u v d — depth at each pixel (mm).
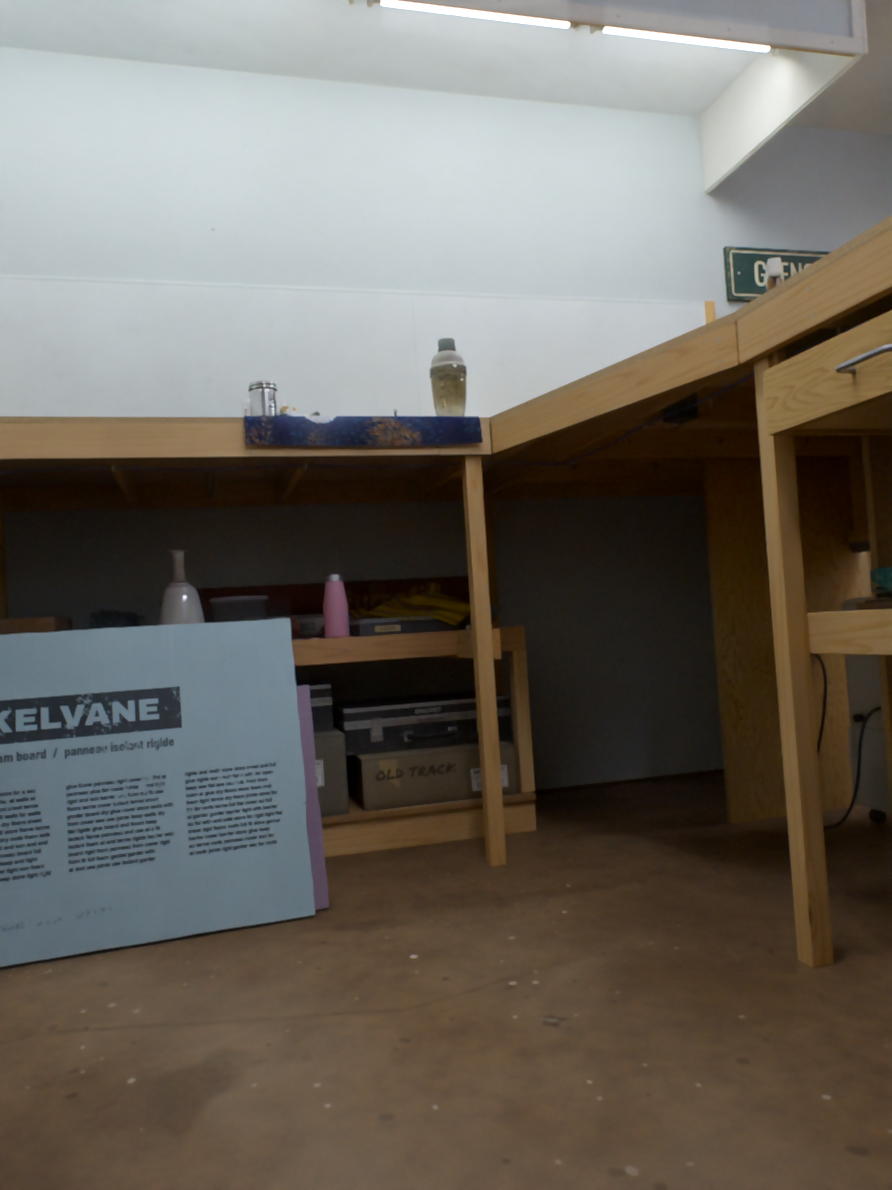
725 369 1536
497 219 3043
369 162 2936
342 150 2914
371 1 2432
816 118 3329
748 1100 1065
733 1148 973
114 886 1741
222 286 2772
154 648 1866
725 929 1631
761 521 2496
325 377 2842
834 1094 1067
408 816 2391
